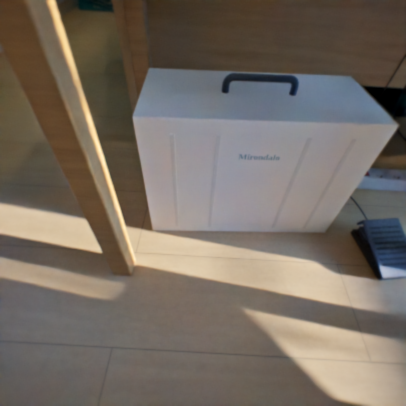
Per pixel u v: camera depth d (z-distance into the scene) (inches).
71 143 11.48
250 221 24.00
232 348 18.23
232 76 17.67
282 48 25.62
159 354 17.79
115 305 19.90
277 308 20.28
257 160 18.51
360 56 25.86
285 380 17.08
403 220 27.09
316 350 18.37
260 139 17.19
